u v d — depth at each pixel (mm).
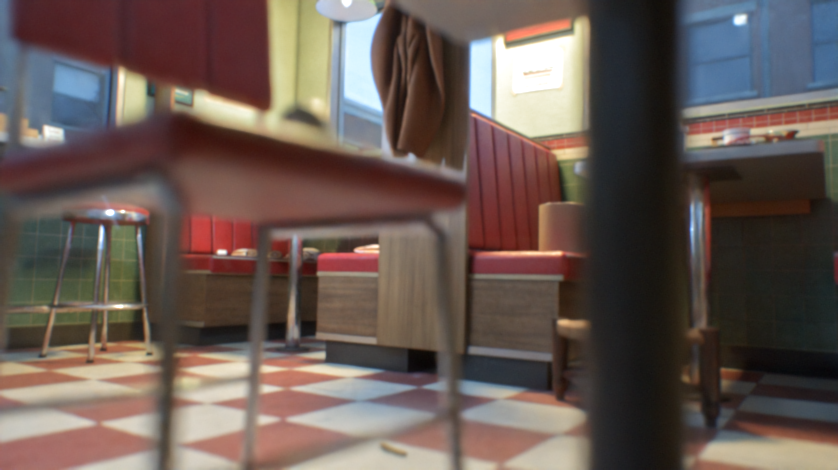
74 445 1263
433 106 2254
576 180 3106
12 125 690
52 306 2471
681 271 401
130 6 808
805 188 2250
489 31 885
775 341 2559
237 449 1259
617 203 406
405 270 2336
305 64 4300
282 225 921
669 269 397
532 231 2755
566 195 3130
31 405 708
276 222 925
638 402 391
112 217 2523
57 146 562
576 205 2316
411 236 2333
